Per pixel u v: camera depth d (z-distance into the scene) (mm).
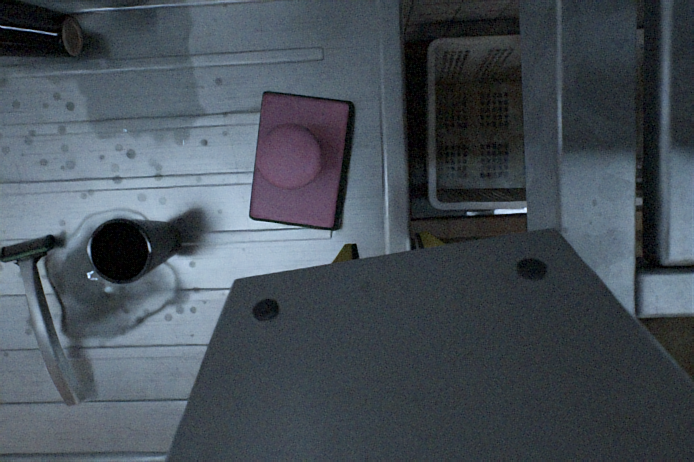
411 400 68
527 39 183
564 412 61
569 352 70
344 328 85
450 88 1078
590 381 65
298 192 295
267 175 253
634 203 159
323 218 295
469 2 828
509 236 103
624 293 161
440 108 1083
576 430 59
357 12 306
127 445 338
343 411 69
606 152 158
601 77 156
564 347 71
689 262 160
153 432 337
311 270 106
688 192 158
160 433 336
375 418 66
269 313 92
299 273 106
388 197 311
